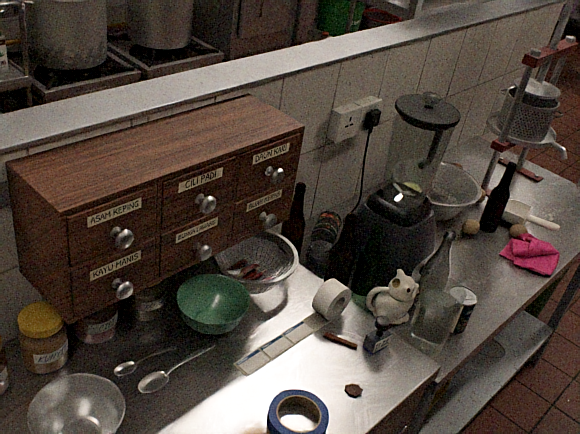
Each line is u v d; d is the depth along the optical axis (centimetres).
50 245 100.7
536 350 237.2
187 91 127.1
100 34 314.1
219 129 121.9
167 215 111.4
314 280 149.5
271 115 130.0
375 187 201.7
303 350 130.9
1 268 112.6
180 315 133.8
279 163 128.3
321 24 484.2
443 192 201.5
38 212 99.6
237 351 128.0
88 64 315.4
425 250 159.3
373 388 125.4
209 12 379.8
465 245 182.8
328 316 136.8
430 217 157.9
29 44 308.4
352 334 136.8
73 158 106.1
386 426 130.3
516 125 198.9
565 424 235.5
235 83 133.6
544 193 214.7
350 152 181.9
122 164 106.8
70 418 109.0
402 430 142.9
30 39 306.0
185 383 119.6
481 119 241.2
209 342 128.9
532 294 168.7
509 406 238.6
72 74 327.5
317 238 170.0
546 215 203.1
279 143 124.9
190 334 129.9
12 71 295.2
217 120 124.7
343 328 137.9
